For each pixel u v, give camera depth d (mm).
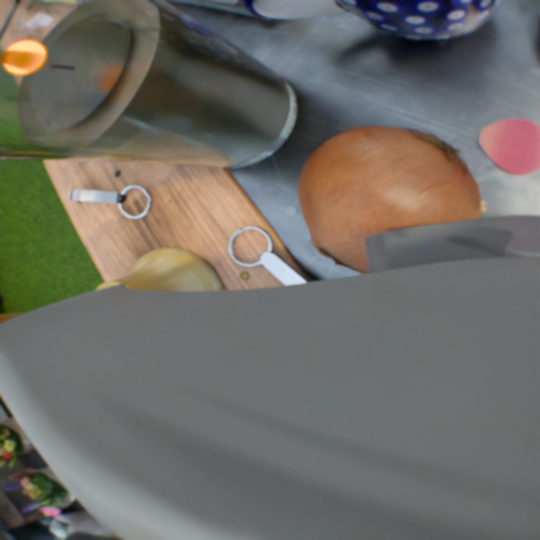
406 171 130
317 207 149
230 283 255
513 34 150
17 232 1951
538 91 153
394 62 186
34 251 1891
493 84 164
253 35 221
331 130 210
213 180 250
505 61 157
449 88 176
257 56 222
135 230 287
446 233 77
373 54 190
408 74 184
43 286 1888
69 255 1755
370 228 137
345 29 194
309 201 153
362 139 141
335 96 205
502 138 168
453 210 132
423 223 132
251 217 242
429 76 179
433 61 176
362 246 144
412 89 185
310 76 210
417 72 182
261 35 218
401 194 130
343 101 204
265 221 240
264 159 232
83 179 309
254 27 219
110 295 58
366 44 190
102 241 306
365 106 199
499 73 161
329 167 143
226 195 247
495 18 152
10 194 1955
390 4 120
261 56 221
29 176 1839
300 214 227
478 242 67
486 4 116
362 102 199
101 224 304
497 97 165
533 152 162
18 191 1906
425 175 130
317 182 147
